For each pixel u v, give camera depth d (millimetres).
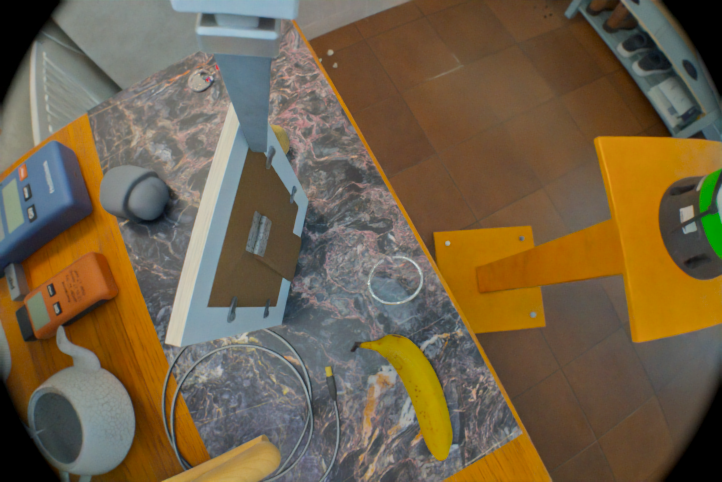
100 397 317
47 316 363
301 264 402
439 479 355
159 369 379
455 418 369
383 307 393
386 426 367
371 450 362
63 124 708
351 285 398
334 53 1504
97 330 387
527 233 1326
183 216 414
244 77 142
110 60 1045
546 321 1272
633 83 1487
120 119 442
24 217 368
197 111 443
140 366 379
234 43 115
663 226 420
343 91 1464
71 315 366
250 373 378
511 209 1359
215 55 126
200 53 462
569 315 1276
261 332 387
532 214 1355
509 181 1383
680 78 1382
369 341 385
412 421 368
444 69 1487
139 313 391
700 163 449
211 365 380
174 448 354
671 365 1230
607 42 1440
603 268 591
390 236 409
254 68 136
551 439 1185
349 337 386
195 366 377
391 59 1497
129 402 345
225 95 447
